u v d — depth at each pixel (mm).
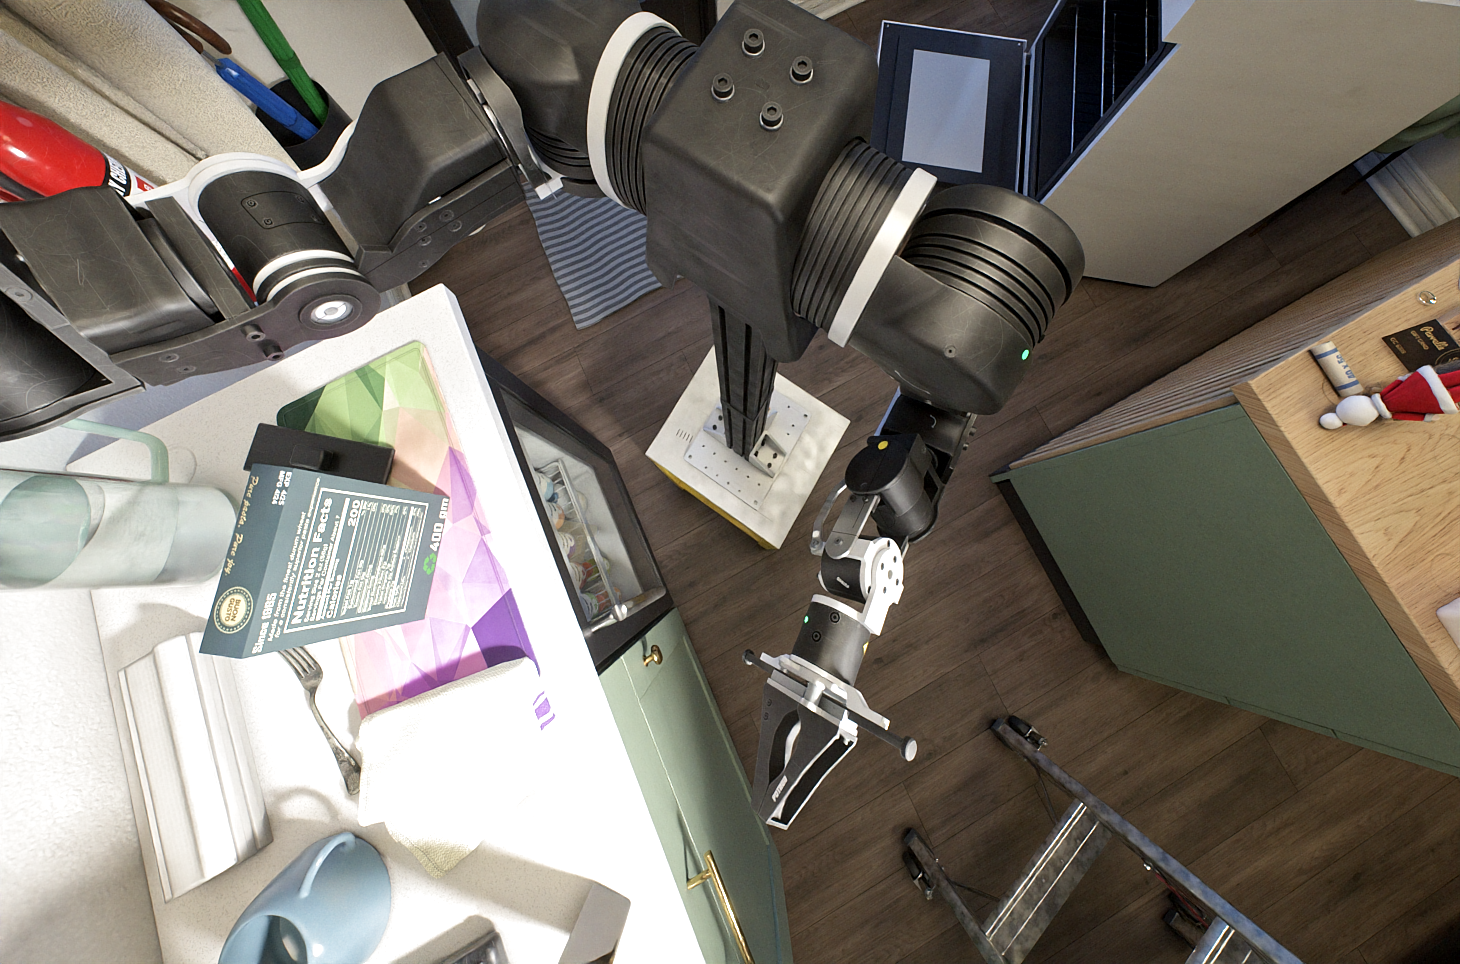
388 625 456
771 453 958
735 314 388
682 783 704
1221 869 1245
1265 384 690
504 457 543
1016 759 1297
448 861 460
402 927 461
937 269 240
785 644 1358
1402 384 611
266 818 477
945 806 1279
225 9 1035
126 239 221
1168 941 1218
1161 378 1361
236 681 503
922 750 1304
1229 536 816
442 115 262
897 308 243
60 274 208
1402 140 1196
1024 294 228
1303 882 1237
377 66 1249
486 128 266
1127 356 1497
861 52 228
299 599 360
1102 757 1295
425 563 500
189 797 440
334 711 497
